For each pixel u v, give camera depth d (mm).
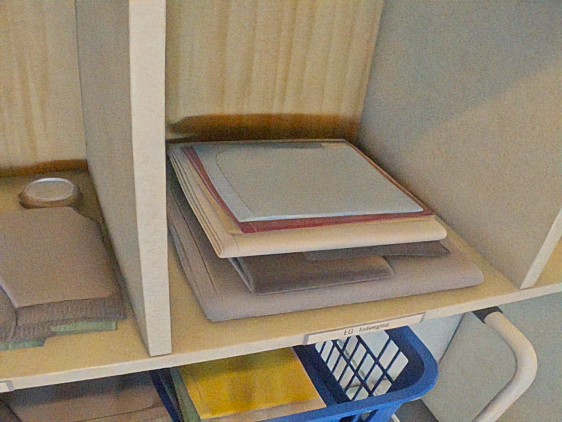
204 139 822
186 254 600
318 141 749
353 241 570
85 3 523
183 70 742
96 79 512
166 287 456
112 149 473
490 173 637
